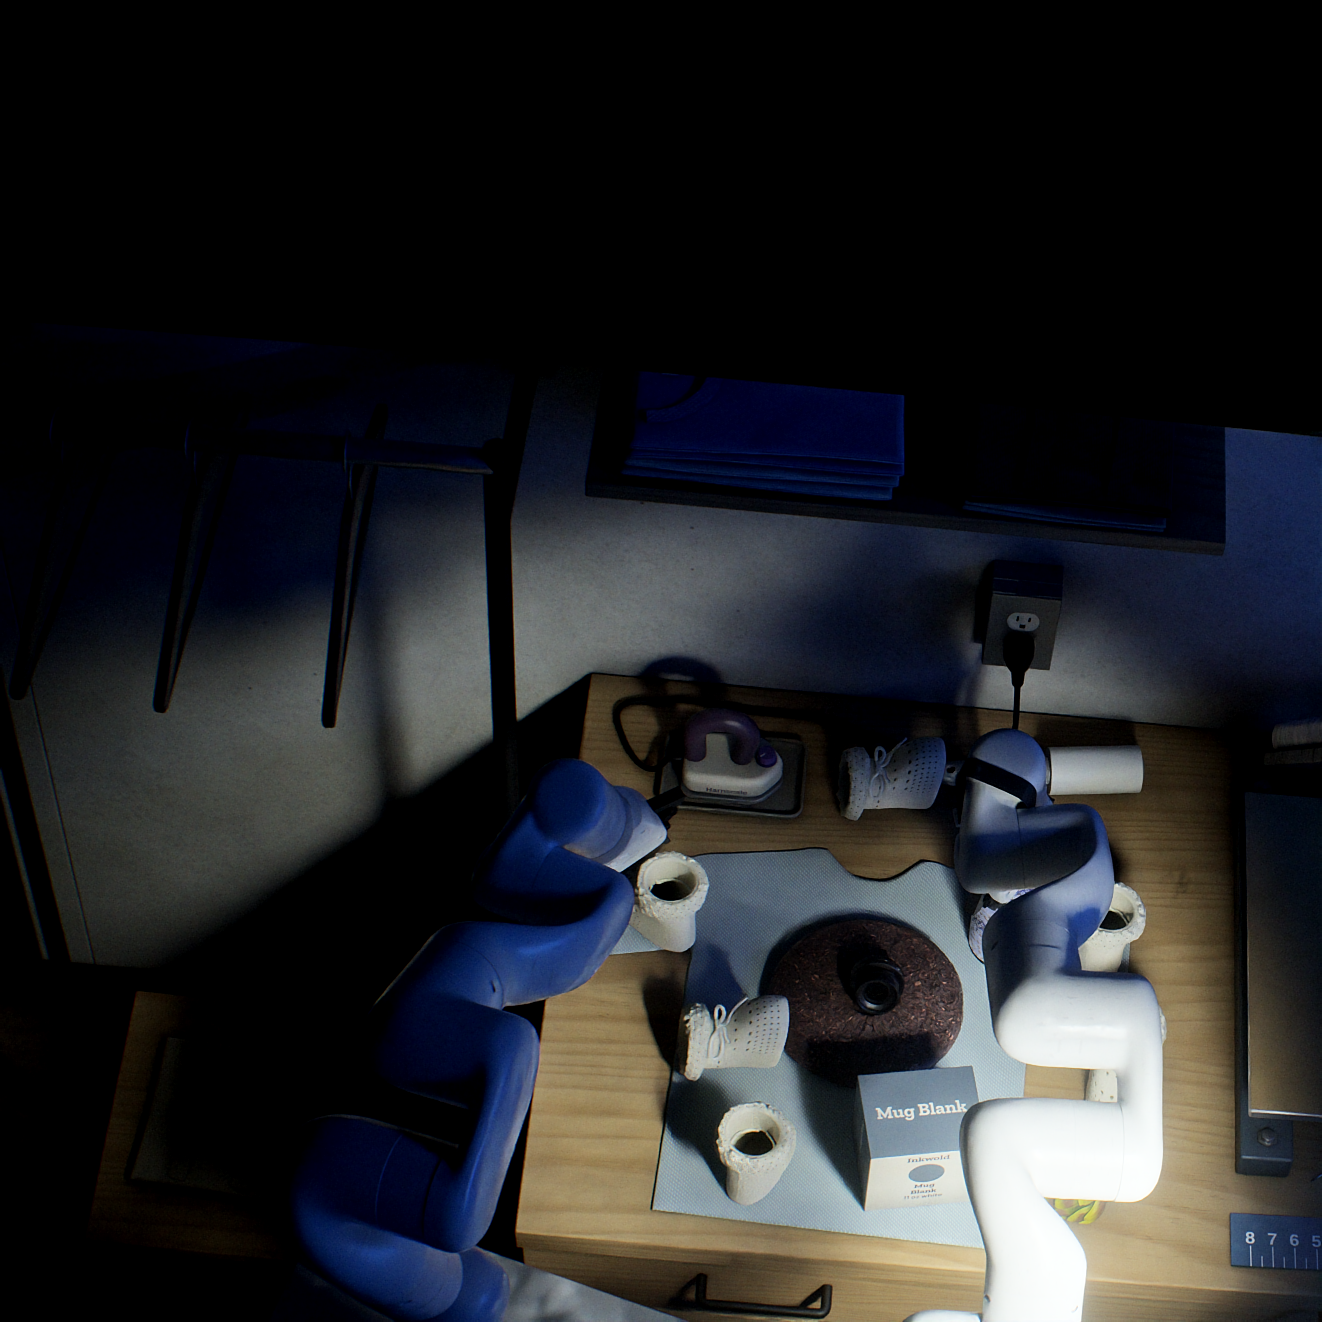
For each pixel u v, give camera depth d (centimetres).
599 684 350.1
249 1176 378.5
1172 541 299.5
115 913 390.6
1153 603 341.1
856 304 51.1
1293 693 353.2
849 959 329.8
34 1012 405.8
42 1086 399.6
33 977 402.1
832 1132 320.7
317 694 354.7
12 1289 382.1
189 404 316.5
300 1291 303.7
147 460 323.3
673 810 298.1
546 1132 316.3
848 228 49.3
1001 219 49.0
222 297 52.2
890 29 46.0
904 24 46.0
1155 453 300.9
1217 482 304.0
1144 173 47.9
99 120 47.0
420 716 357.8
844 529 332.0
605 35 46.0
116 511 329.7
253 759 364.6
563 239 49.7
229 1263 389.0
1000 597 333.1
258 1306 386.2
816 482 295.3
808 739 349.5
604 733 346.2
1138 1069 272.9
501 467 287.2
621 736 345.6
